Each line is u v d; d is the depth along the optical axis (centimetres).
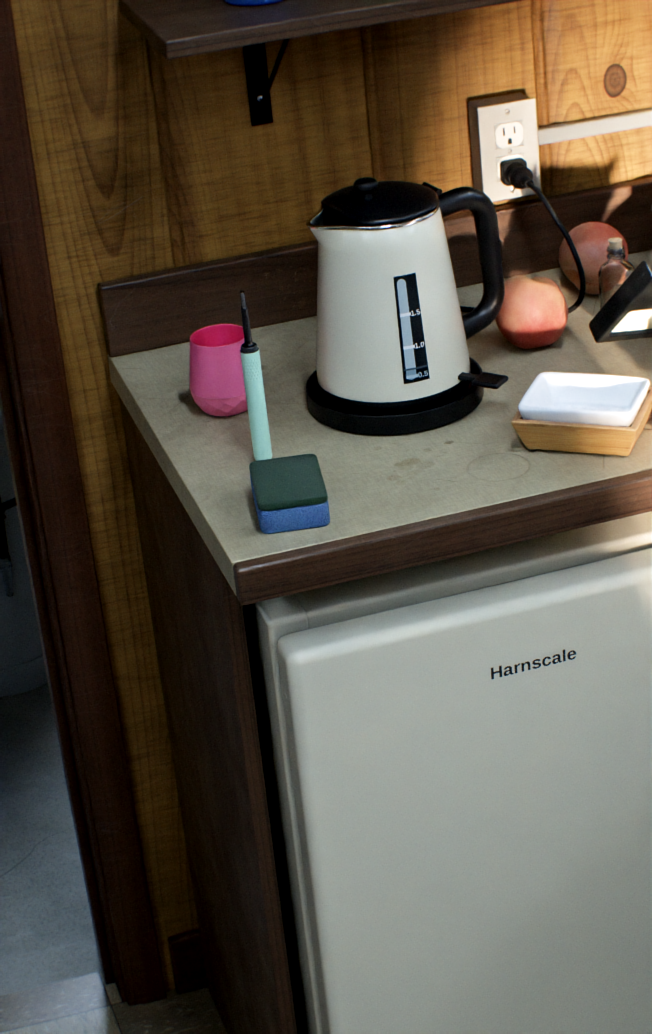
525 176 249.2
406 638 213.7
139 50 238.7
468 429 226.4
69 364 251.7
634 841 232.8
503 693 219.7
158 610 259.2
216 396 231.7
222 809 246.1
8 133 236.7
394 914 227.4
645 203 262.2
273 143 247.7
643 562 220.5
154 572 255.8
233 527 212.2
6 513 349.2
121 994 290.9
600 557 224.2
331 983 229.0
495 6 248.5
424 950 230.6
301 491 210.4
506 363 239.8
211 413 233.8
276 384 240.2
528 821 227.4
